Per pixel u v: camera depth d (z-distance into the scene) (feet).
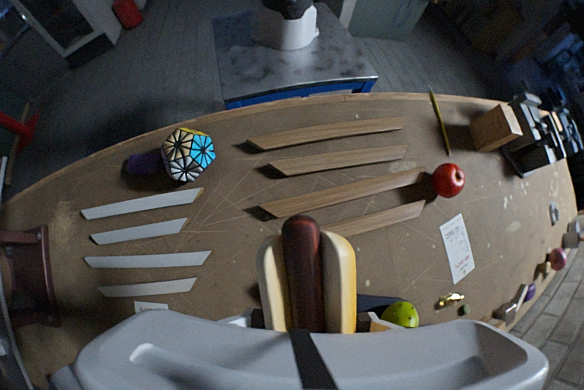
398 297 0.927
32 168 3.894
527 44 3.916
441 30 5.482
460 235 0.993
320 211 1.007
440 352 0.187
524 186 1.089
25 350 0.654
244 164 1.044
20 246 0.782
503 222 1.018
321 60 1.408
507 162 1.122
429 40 5.181
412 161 1.074
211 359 0.210
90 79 4.544
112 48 4.833
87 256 0.916
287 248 0.364
